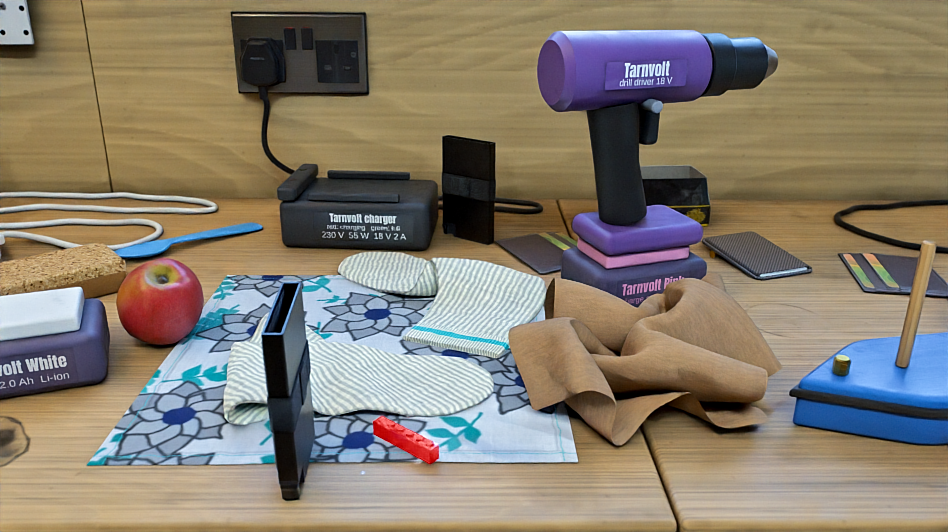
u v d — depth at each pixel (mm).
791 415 523
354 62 909
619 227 652
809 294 709
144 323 575
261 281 723
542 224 884
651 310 545
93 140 945
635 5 900
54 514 425
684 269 669
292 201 789
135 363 580
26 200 950
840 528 426
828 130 956
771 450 486
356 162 960
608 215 655
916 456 481
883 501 441
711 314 525
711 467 469
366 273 730
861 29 914
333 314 659
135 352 596
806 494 446
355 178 863
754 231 869
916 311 496
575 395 506
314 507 432
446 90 931
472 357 590
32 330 527
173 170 960
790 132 956
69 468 462
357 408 510
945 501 442
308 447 464
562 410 523
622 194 643
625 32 606
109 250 713
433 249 807
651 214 685
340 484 451
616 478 458
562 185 975
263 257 781
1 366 519
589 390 494
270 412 411
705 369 484
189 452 477
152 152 952
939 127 957
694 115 947
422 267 746
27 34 878
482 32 908
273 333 393
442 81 927
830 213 932
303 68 911
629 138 624
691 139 957
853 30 914
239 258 778
